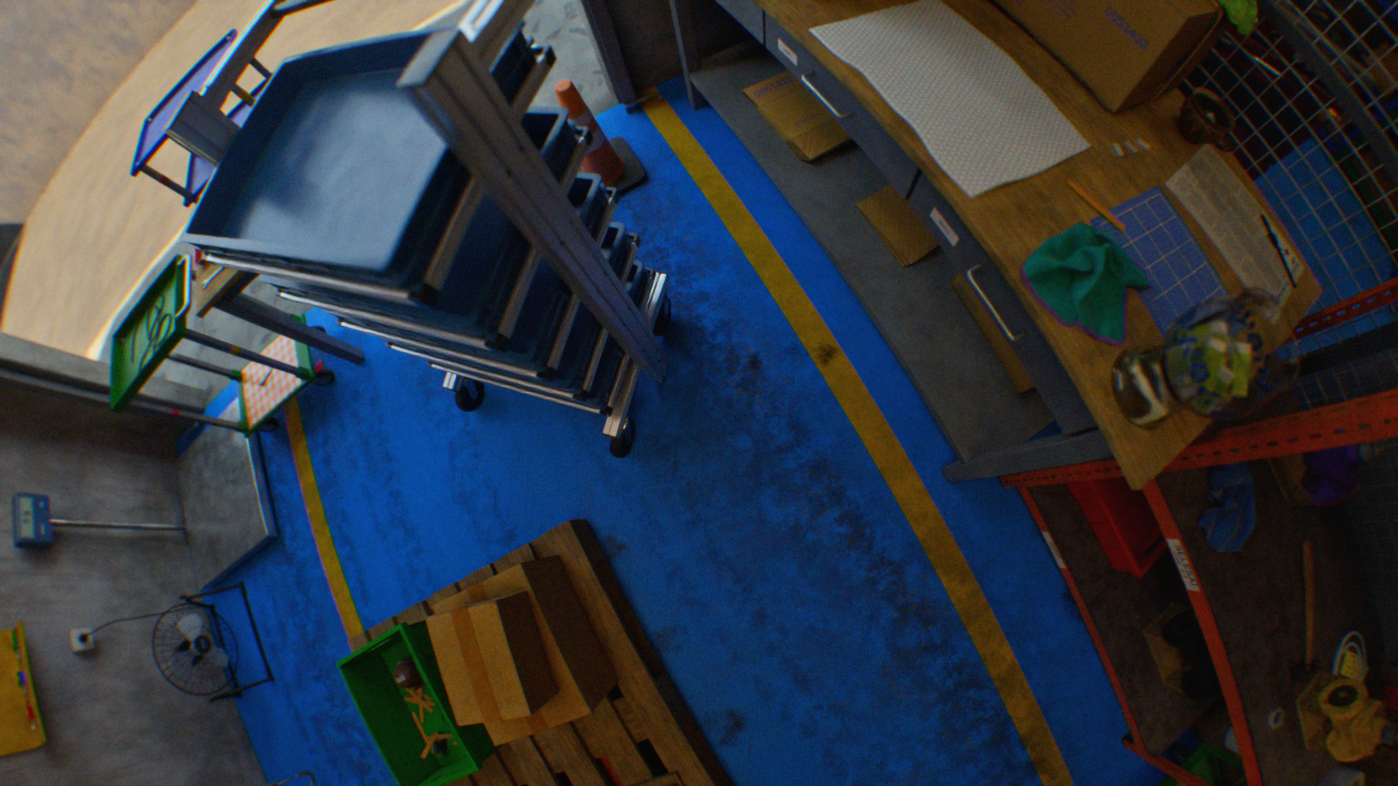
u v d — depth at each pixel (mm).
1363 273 1304
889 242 1336
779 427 1477
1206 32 465
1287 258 581
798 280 1560
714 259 1603
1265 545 661
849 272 1339
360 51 568
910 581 1352
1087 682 1218
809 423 1470
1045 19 646
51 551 916
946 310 1291
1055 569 1305
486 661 906
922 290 1309
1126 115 667
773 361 1517
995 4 741
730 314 1560
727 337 1546
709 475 1470
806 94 1438
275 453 1658
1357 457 488
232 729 1374
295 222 569
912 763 1239
